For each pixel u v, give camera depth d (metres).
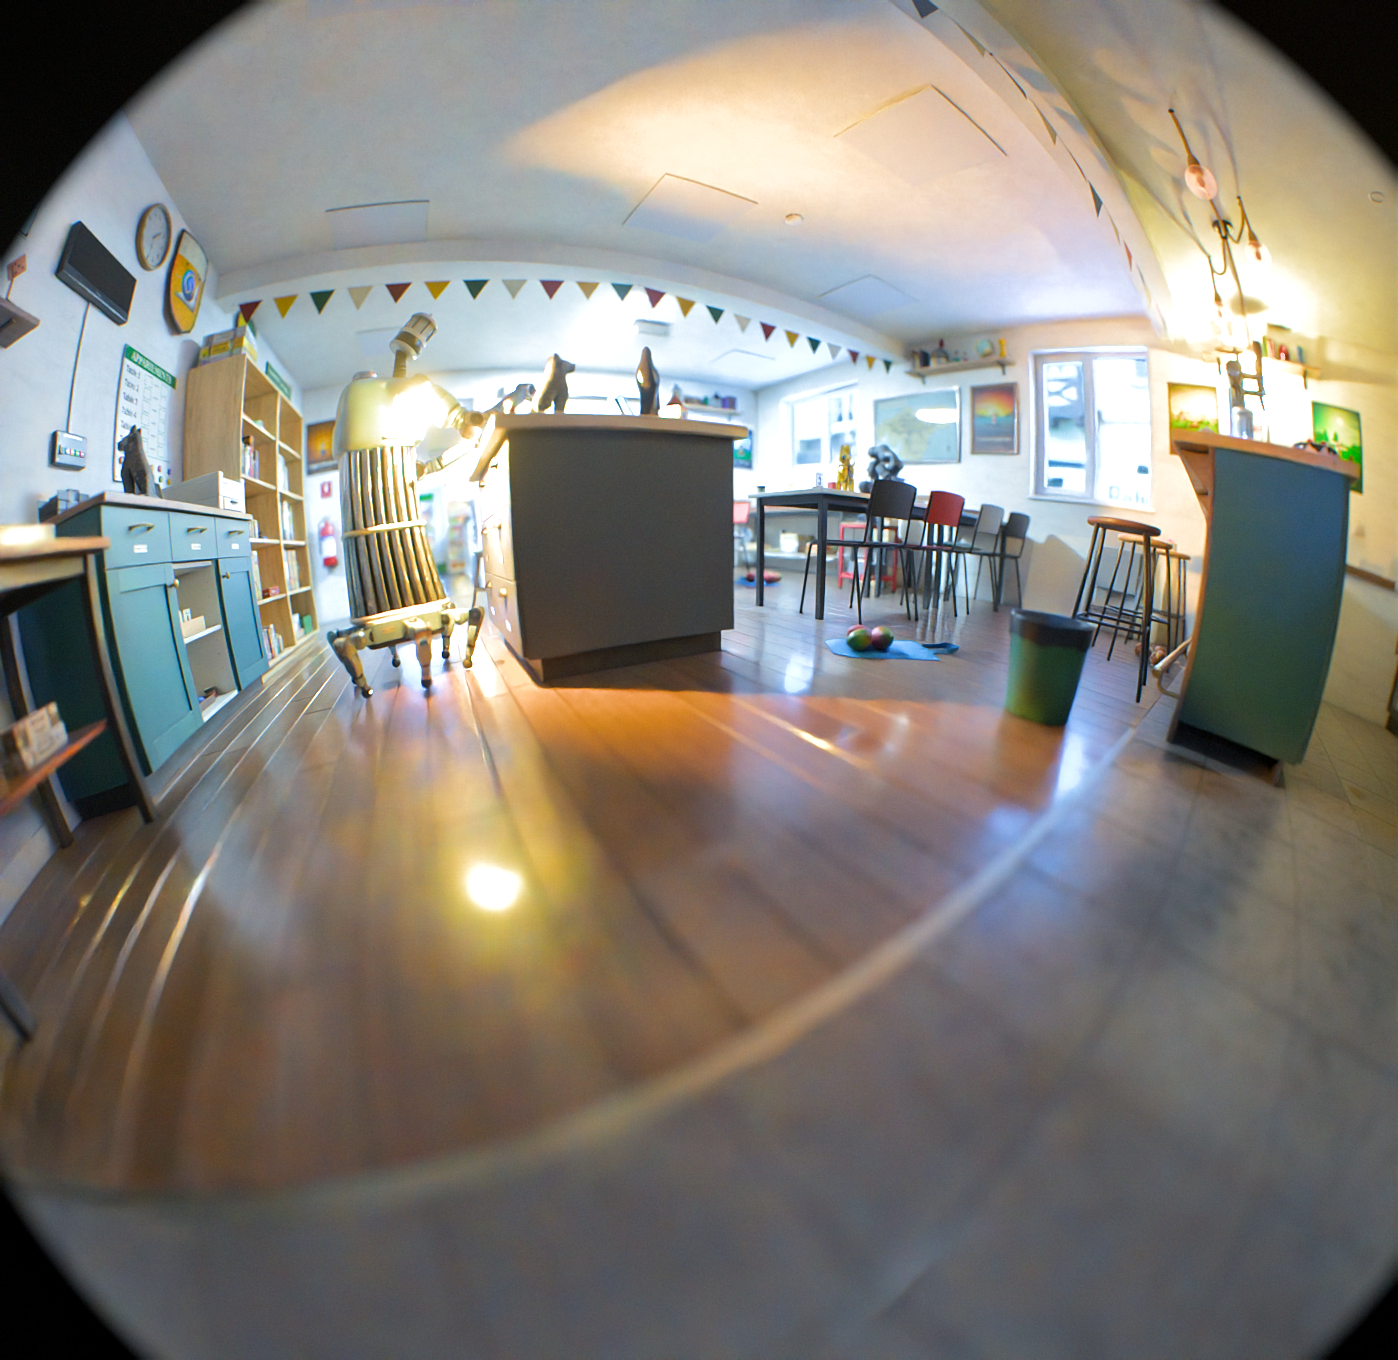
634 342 3.207
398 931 0.553
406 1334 0.109
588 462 1.440
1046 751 1.092
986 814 0.845
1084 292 1.968
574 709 1.384
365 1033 0.391
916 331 3.438
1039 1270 0.173
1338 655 1.488
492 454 1.575
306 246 1.113
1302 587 0.656
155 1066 0.204
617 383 4.916
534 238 1.905
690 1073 0.410
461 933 0.569
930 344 3.642
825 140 1.166
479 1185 0.268
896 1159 0.311
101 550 0.435
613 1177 0.301
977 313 2.816
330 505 3.637
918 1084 0.384
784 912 0.639
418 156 0.869
